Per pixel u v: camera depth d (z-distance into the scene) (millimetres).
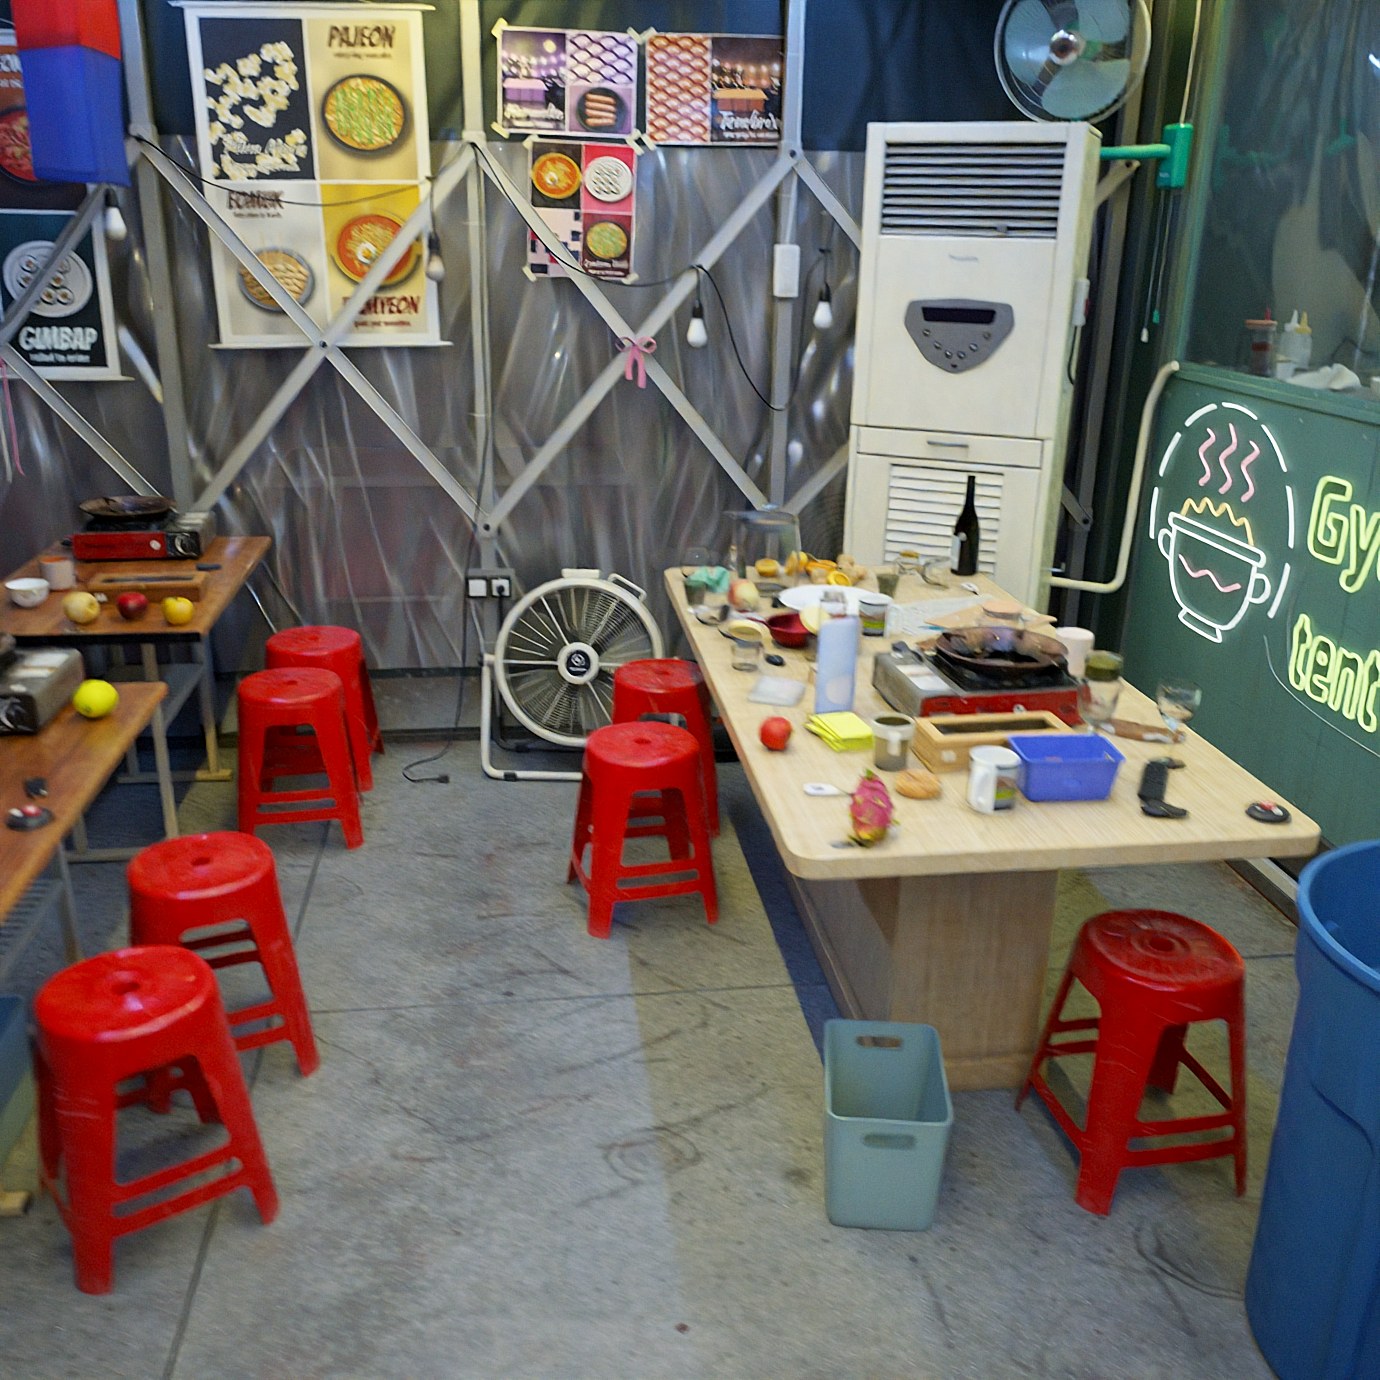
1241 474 3646
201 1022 2180
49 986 2210
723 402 5704
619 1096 2689
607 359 5575
